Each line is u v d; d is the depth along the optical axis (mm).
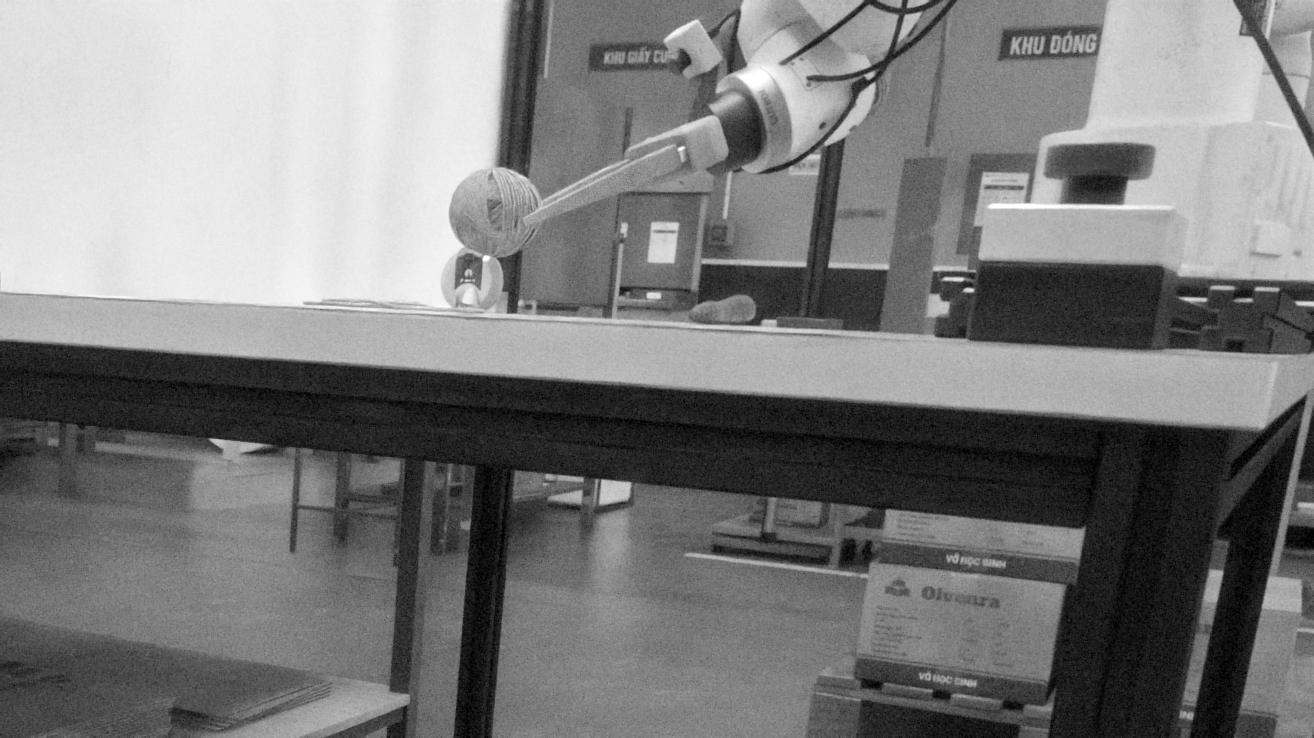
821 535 5874
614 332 664
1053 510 598
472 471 5599
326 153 1713
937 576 3187
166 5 1460
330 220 1743
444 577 5169
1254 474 819
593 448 690
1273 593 3103
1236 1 776
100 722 2250
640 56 8694
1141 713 595
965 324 820
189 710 2558
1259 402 548
